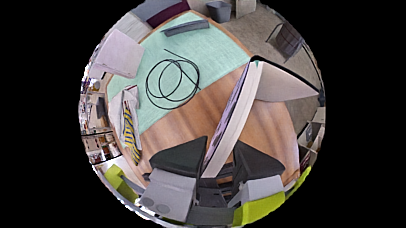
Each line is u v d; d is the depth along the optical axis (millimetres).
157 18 387
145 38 303
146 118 284
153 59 285
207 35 254
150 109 281
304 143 800
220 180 245
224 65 246
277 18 873
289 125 212
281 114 219
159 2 184
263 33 1030
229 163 235
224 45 246
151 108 281
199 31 259
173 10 380
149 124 282
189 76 261
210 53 252
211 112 253
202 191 208
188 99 263
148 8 191
